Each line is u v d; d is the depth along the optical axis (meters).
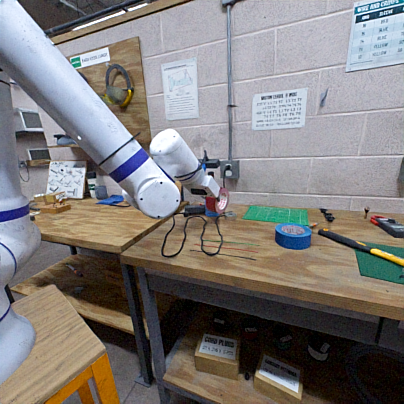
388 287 0.515
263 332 1.147
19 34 0.320
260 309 0.635
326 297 0.511
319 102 0.972
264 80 1.026
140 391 1.090
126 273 0.901
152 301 0.832
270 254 0.690
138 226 0.989
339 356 1.002
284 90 1.008
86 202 1.480
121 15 1.174
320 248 0.710
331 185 1.058
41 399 0.378
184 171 0.630
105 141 0.397
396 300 0.474
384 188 0.981
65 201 1.540
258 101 1.061
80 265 1.759
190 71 1.136
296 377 0.846
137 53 1.204
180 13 1.072
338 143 0.993
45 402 0.385
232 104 1.112
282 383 0.827
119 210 1.253
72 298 1.375
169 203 0.466
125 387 1.111
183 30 1.090
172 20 1.095
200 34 1.067
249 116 1.100
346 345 1.053
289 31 0.933
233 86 1.086
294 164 1.091
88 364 0.439
